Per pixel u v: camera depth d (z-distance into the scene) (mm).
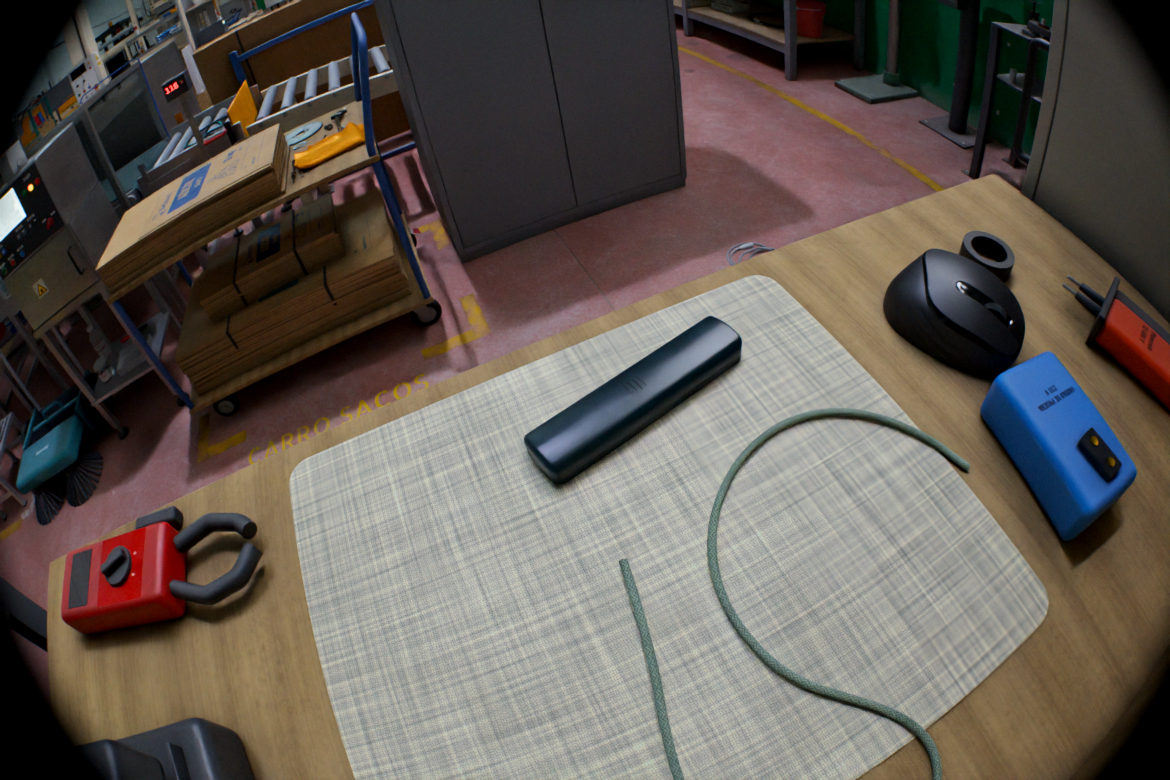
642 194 2162
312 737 255
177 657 287
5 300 1407
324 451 393
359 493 366
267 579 328
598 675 274
